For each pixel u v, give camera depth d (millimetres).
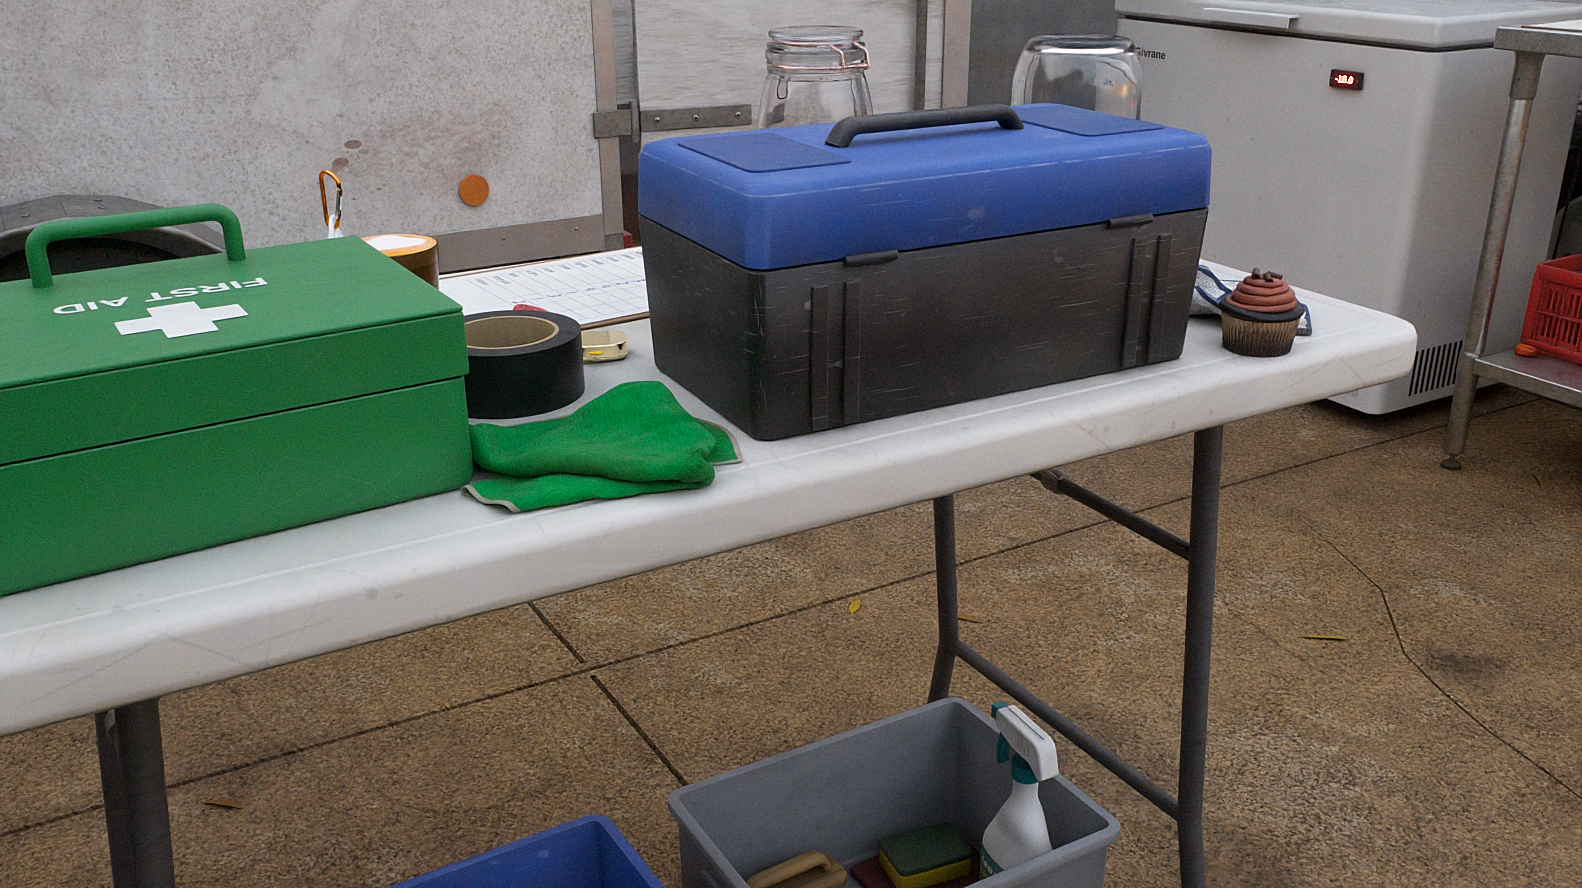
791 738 1910
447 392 852
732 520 884
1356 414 3045
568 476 872
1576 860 1662
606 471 866
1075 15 5179
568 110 2662
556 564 830
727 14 2724
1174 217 1046
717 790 1525
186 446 777
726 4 2716
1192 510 1269
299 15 2369
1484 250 2596
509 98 2597
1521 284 3022
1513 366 2607
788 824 1595
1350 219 2873
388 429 839
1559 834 1707
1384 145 2768
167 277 903
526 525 832
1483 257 2601
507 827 1734
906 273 949
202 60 2317
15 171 2235
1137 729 1924
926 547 2453
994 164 959
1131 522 1359
